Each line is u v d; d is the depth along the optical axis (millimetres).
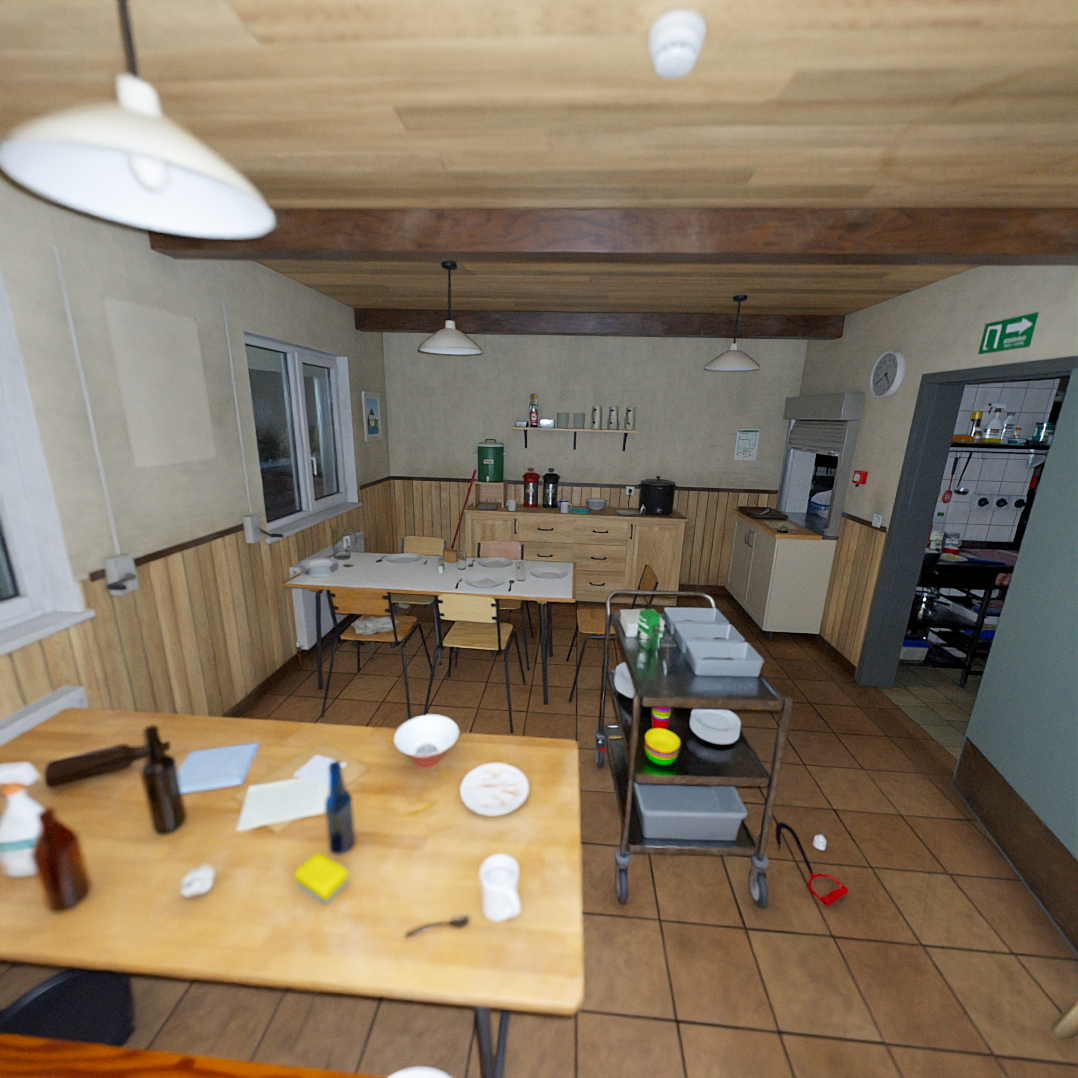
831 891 1870
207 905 1040
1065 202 1808
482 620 2699
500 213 2001
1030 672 2024
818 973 1616
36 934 974
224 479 2659
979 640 3365
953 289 2720
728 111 1330
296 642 3348
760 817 2246
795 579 3894
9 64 1223
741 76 1193
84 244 1858
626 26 1051
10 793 1050
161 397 2233
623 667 2280
